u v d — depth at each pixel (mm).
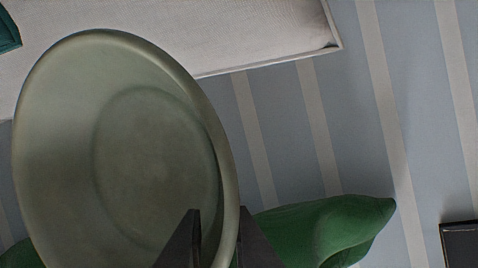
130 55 247
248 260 208
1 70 391
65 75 273
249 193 474
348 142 443
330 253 435
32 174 295
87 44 253
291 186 464
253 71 451
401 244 449
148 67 249
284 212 425
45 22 371
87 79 276
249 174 471
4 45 310
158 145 277
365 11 419
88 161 301
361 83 431
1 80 397
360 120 437
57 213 297
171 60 228
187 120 265
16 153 290
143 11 362
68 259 291
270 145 461
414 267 450
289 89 447
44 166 296
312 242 408
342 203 418
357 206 418
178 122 268
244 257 211
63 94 282
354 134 441
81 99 285
